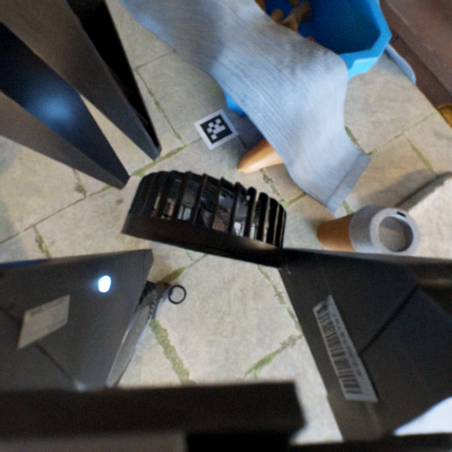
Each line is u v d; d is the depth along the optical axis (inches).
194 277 12.43
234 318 12.13
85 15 4.06
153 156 3.96
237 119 14.38
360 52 10.53
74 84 3.09
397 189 14.01
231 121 14.33
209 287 12.37
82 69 2.99
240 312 12.20
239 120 14.37
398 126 14.86
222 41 10.04
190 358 11.66
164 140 13.86
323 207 13.55
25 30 2.67
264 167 13.85
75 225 12.64
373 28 11.15
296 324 12.23
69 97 4.39
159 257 12.54
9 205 12.67
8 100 3.13
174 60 14.97
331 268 2.67
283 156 11.63
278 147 11.30
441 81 20.06
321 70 10.09
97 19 4.25
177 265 12.50
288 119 10.69
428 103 15.32
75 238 12.51
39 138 3.53
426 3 20.38
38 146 3.61
